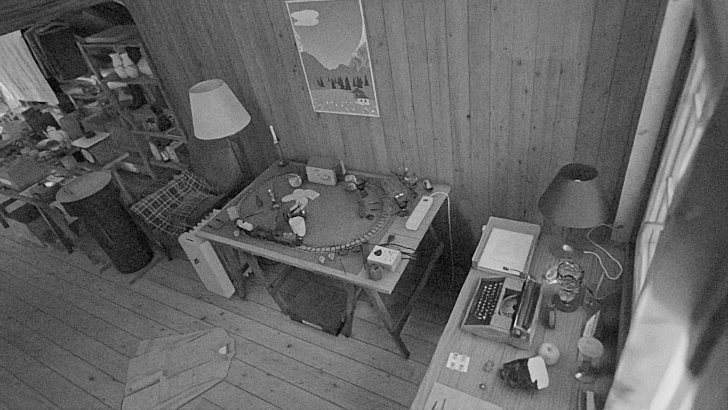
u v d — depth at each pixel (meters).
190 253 2.963
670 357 0.741
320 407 2.447
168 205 3.498
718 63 0.499
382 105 2.591
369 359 2.639
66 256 4.030
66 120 4.854
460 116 2.387
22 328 3.360
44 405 2.765
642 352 0.764
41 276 3.850
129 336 3.111
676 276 0.641
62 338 3.205
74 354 3.064
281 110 3.026
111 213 3.374
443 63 2.244
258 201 2.854
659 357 0.752
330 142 2.991
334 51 2.514
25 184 3.579
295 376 2.630
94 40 3.647
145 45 3.337
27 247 4.261
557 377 1.605
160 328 3.123
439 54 2.224
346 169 3.081
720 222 0.563
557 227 2.535
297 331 2.898
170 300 3.335
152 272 3.639
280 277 2.960
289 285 3.252
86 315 3.358
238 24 2.733
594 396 1.488
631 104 1.943
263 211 2.827
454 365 1.709
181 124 3.737
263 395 2.565
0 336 3.332
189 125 3.663
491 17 1.996
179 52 3.157
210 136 2.699
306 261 2.379
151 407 2.608
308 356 2.727
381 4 2.208
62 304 3.506
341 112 2.774
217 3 2.709
